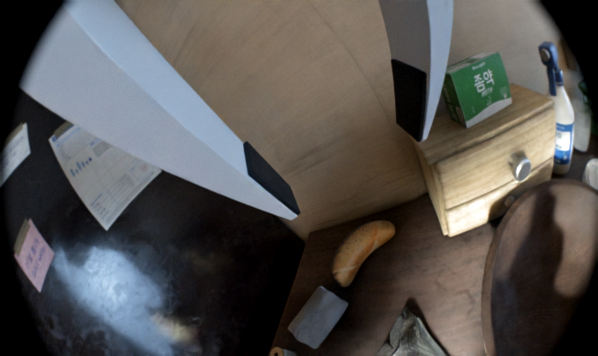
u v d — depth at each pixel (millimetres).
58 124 83
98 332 76
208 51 246
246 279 327
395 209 335
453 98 140
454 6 99
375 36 182
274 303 354
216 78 281
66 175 104
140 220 207
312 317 209
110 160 180
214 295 262
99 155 163
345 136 296
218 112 329
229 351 226
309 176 371
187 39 231
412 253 241
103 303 107
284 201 62
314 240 430
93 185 148
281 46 225
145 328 143
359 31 184
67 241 89
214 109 326
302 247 502
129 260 171
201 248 280
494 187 137
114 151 188
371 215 369
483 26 93
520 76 100
